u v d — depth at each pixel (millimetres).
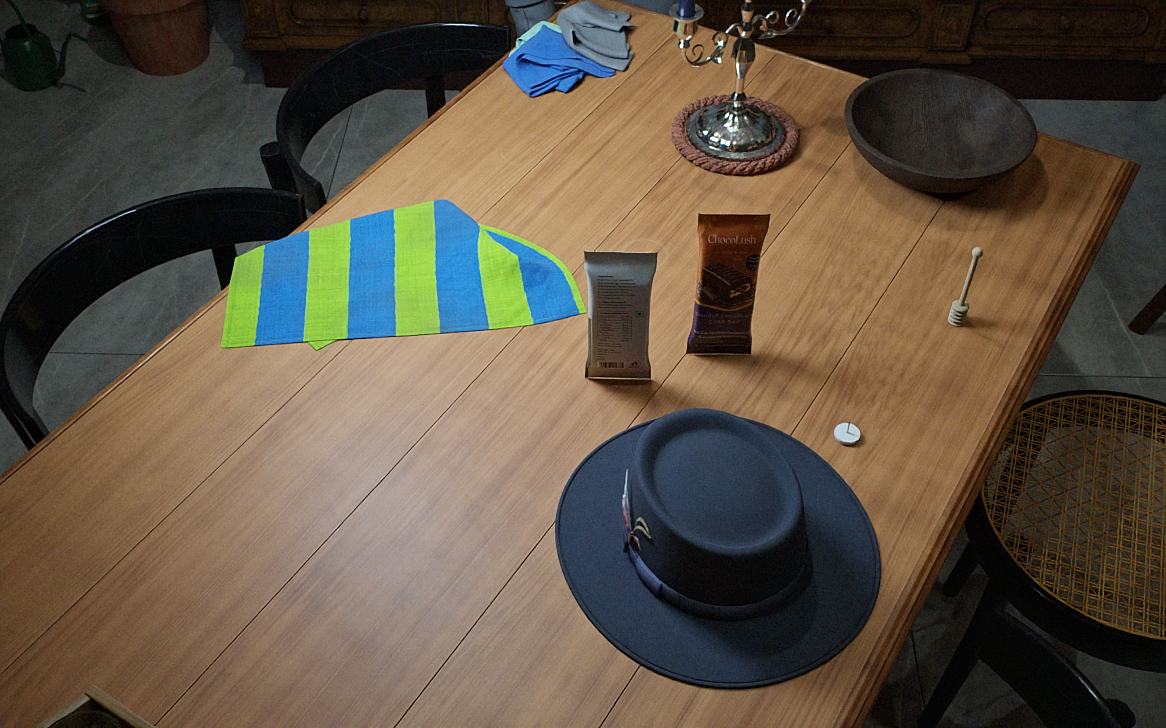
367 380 1411
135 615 1195
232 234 1683
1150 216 2810
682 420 1243
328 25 3052
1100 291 2637
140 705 1128
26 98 3175
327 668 1153
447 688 1138
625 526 1211
